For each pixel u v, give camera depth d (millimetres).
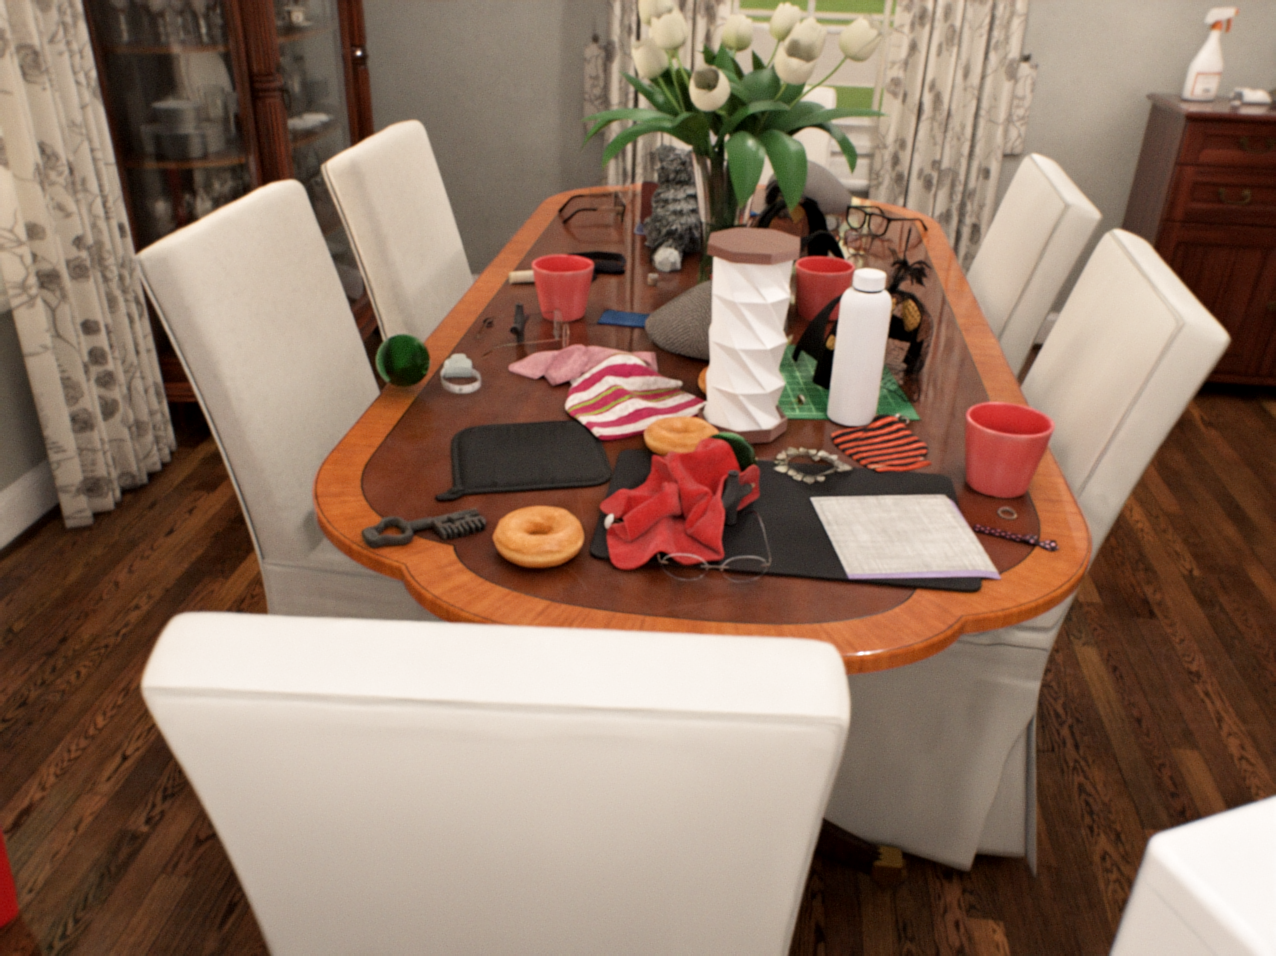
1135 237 1702
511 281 2089
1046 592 1186
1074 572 1224
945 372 1753
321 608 1759
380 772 732
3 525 2563
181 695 689
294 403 1731
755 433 1487
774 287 1411
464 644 713
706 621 1119
